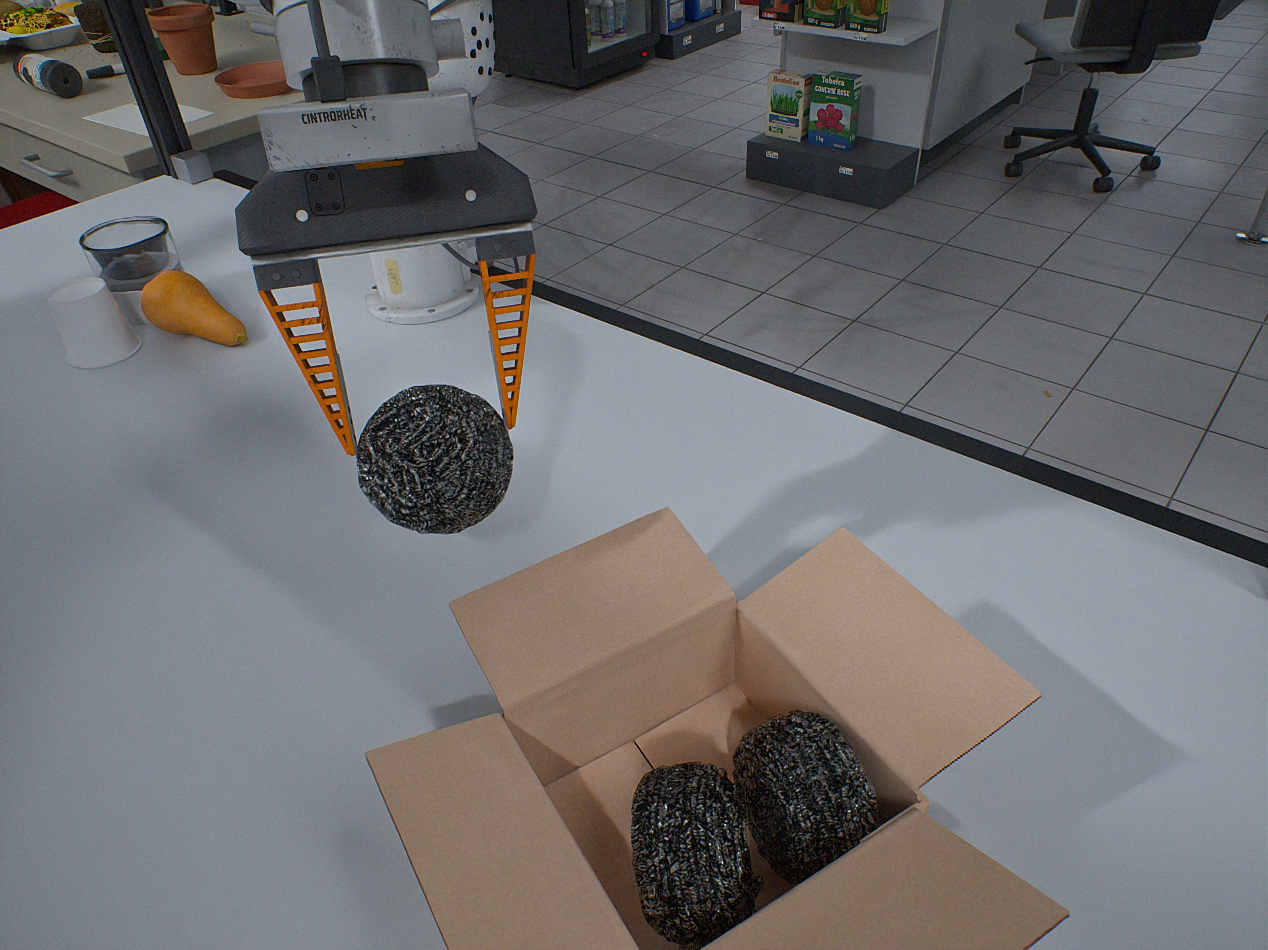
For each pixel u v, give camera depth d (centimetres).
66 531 72.7
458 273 98.8
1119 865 47.7
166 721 57.7
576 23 413.7
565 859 39.6
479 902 37.1
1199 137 354.3
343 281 105.8
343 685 59.3
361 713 57.5
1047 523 68.5
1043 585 63.5
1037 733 54.2
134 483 77.3
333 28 41.8
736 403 82.7
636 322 95.9
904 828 41.0
